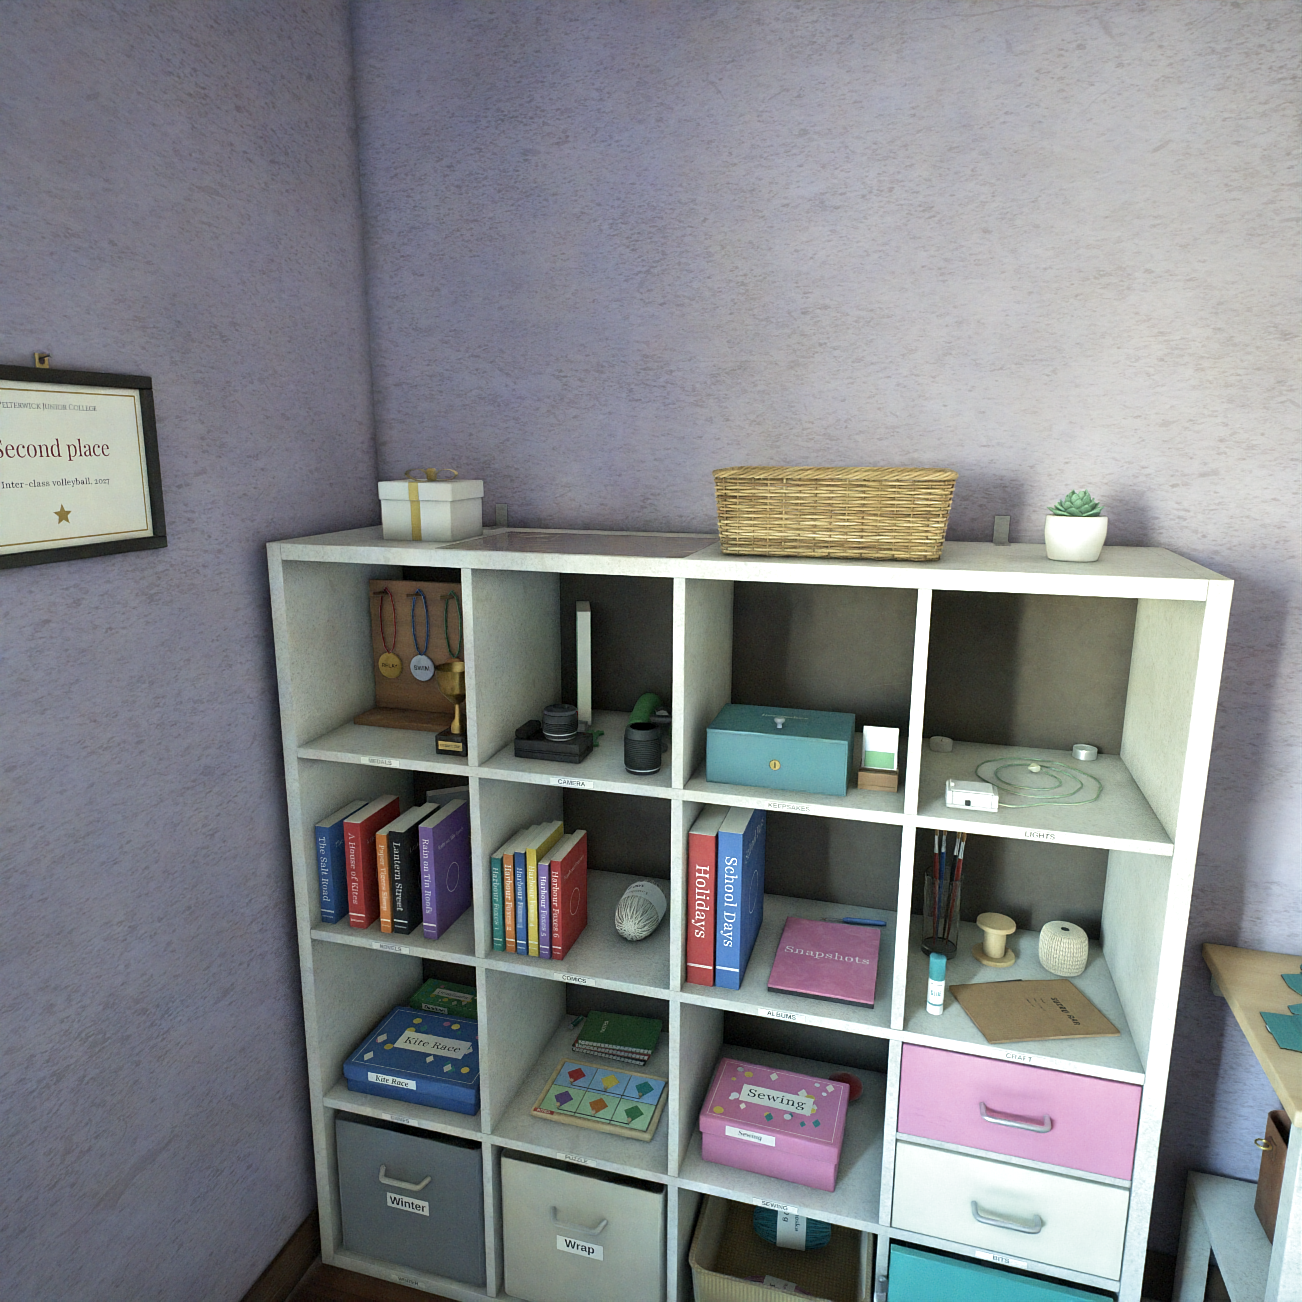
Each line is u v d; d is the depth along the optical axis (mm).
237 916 1643
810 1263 1871
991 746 1693
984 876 1760
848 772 1488
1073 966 1595
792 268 1658
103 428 1306
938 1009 1493
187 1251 1584
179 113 1412
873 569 1326
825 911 1821
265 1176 1768
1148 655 1496
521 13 1702
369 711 1848
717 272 1695
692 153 1667
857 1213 1558
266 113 1589
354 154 1829
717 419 1748
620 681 1889
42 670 1248
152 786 1440
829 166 1608
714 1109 1664
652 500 1815
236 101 1522
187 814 1513
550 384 1826
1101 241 1518
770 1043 1959
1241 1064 1717
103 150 1290
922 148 1563
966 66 1523
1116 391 1555
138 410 1360
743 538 1429
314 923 1762
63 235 1239
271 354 1635
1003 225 1552
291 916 1788
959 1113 1457
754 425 1731
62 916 1303
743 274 1683
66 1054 1325
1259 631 1567
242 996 1670
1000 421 1613
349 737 1733
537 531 1815
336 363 1813
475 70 1746
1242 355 1495
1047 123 1507
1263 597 1555
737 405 1733
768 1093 1705
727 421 1744
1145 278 1511
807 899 1868
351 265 1841
